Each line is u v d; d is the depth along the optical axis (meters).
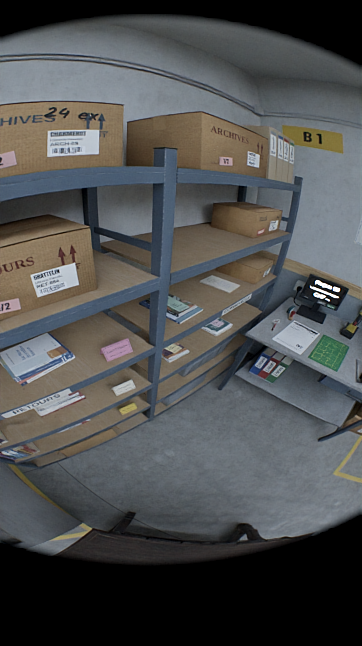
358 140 0.674
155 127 0.555
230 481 0.949
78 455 1.205
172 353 1.231
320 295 1.354
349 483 0.505
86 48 0.244
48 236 0.455
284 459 1.058
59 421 0.841
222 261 0.848
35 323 0.491
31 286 0.490
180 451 1.276
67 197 0.746
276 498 0.665
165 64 0.466
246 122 1.001
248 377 1.686
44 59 0.237
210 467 1.108
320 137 0.860
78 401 0.953
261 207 1.113
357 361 1.000
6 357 0.712
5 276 0.439
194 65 0.515
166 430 1.471
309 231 1.346
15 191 0.319
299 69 0.358
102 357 0.821
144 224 1.035
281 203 1.391
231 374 1.633
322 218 1.226
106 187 0.814
